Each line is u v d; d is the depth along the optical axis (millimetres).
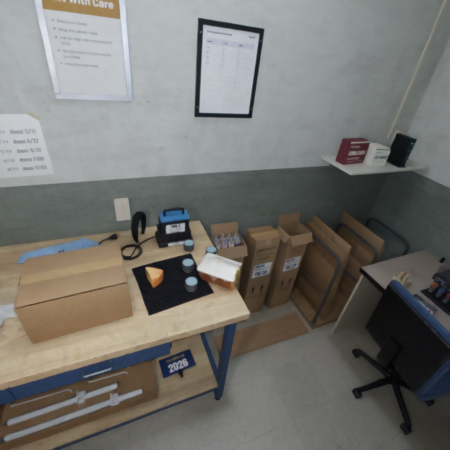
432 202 1900
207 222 1731
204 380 1538
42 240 1369
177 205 1574
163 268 1298
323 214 2150
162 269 1292
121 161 1309
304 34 1309
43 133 1116
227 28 1158
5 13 882
